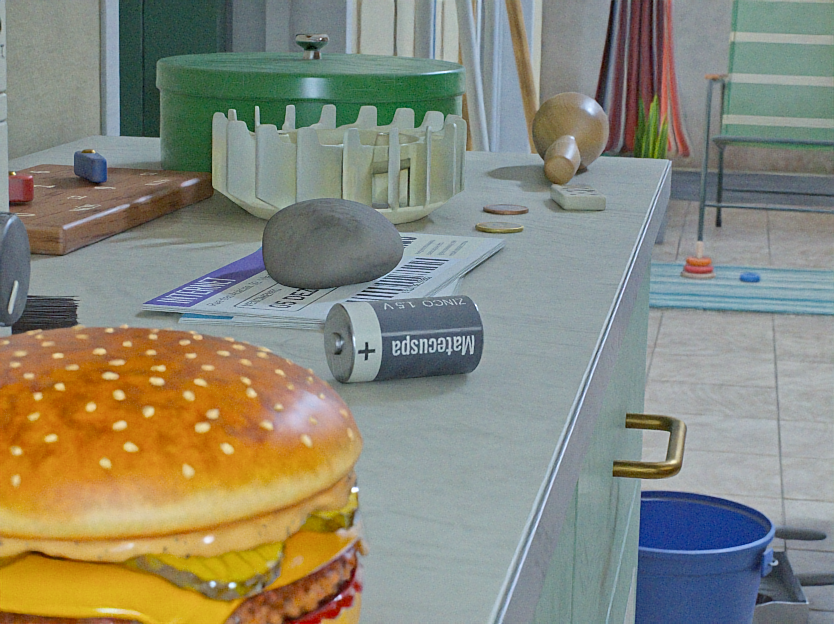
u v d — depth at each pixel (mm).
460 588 435
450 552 460
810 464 3740
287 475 366
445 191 979
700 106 8471
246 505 359
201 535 356
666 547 2607
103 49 1386
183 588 357
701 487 3566
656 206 1088
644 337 1242
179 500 352
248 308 727
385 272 775
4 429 356
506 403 607
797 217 7080
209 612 357
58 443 353
